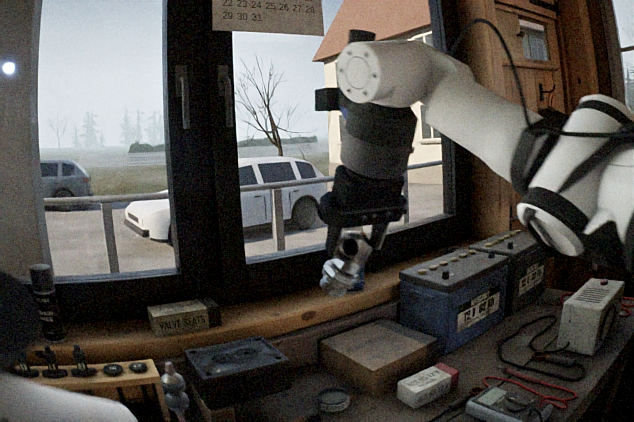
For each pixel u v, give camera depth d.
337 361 0.808
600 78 1.821
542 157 0.345
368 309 0.986
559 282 1.786
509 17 1.634
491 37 1.330
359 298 0.990
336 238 0.551
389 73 0.447
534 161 0.349
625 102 1.663
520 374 0.650
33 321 0.118
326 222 0.535
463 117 0.404
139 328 0.796
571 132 0.298
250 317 0.886
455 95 0.415
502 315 0.948
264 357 0.695
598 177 0.279
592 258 0.278
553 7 1.866
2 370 0.127
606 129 0.290
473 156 1.396
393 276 1.104
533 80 1.715
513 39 1.630
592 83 1.780
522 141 0.351
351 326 0.935
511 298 0.972
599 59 1.821
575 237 0.272
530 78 1.702
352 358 0.769
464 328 0.868
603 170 0.280
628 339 0.623
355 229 1.021
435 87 0.500
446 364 0.791
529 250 1.010
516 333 0.846
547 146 0.345
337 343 0.847
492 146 0.380
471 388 0.655
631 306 0.760
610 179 0.261
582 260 1.418
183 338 0.775
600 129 0.293
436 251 1.289
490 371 0.714
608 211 0.255
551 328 0.824
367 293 1.005
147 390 0.668
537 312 0.939
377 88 0.445
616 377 0.698
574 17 1.825
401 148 0.493
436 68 0.495
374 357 0.762
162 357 0.746
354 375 0.755
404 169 0.514
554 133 0.314
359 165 0.503
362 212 0.531
